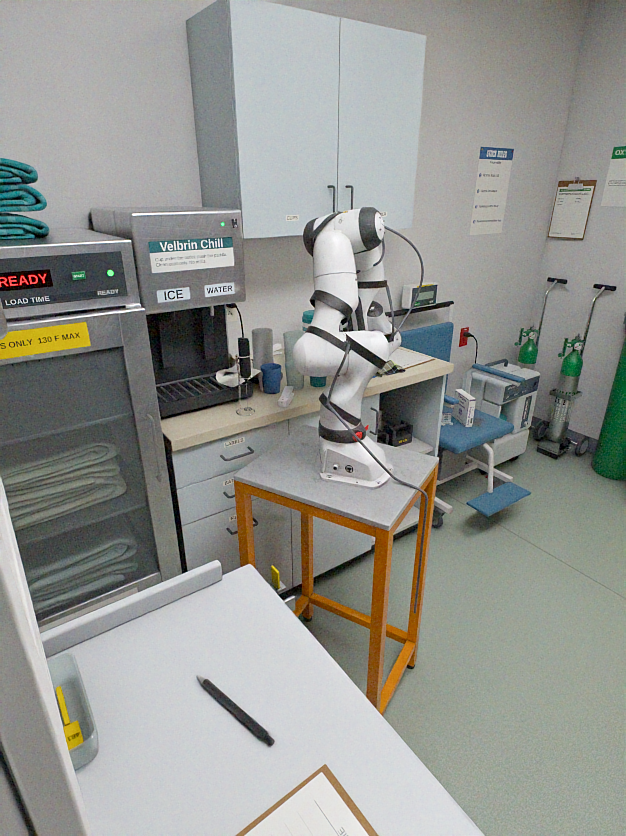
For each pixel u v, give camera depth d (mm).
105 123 1653
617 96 2709
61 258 1199
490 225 2869
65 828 207
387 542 1204
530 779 1482
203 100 1713
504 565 2314
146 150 1747
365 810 528
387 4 2069
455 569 2291
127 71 1639
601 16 2685
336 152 1807
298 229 1825
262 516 1822
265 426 1691
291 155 1715
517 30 2502
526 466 3134
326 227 1303
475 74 2446
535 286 3321
